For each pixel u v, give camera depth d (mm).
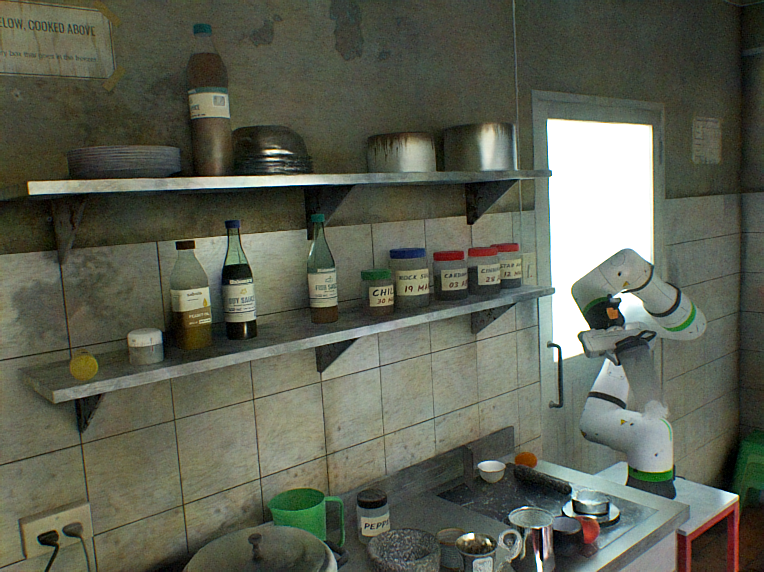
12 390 1287
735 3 3200
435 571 1443
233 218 1569
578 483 1987
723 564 2939
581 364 2539
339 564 1343
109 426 1411
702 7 2999
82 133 1343
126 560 1450
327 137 1727
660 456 2086
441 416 2058
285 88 1639
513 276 1974
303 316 1711
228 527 1606
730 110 3240
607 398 2252
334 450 1799
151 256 1449
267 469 1667
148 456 1469
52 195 1134
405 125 1897
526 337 2308
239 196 1576
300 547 1284
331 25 1715
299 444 1725
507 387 2256
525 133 2242
